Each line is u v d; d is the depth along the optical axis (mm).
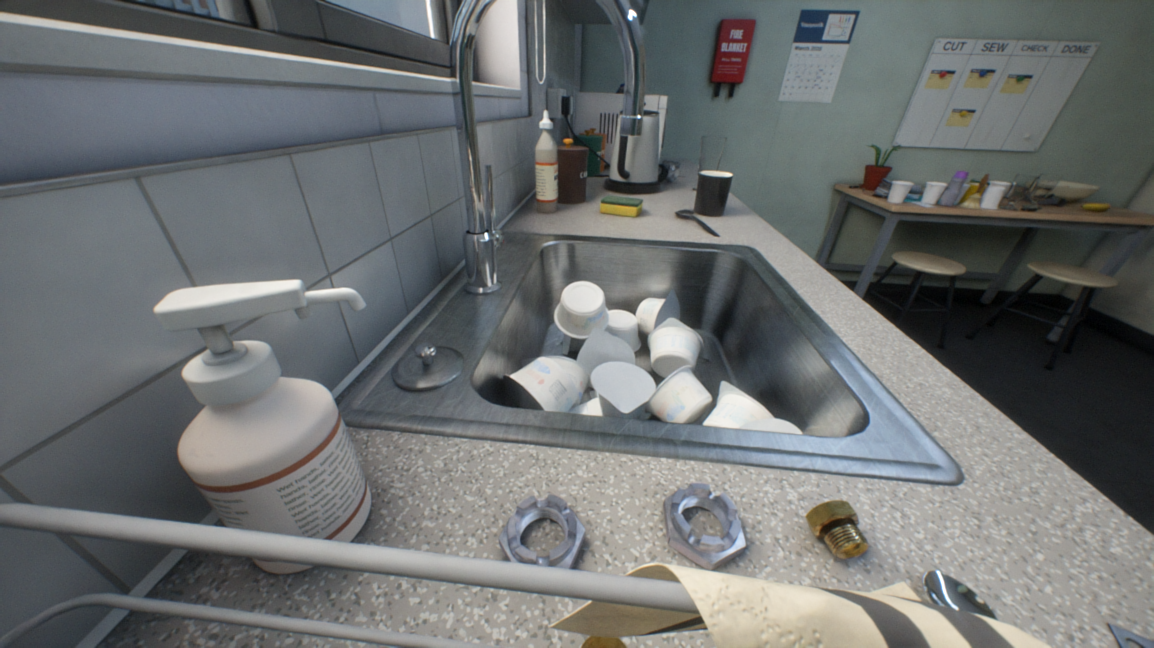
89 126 176
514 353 522
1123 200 2289
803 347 454
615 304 778
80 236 168
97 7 253
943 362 2010
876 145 2268
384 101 397
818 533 234
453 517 244
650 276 745
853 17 1987
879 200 1976
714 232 801
